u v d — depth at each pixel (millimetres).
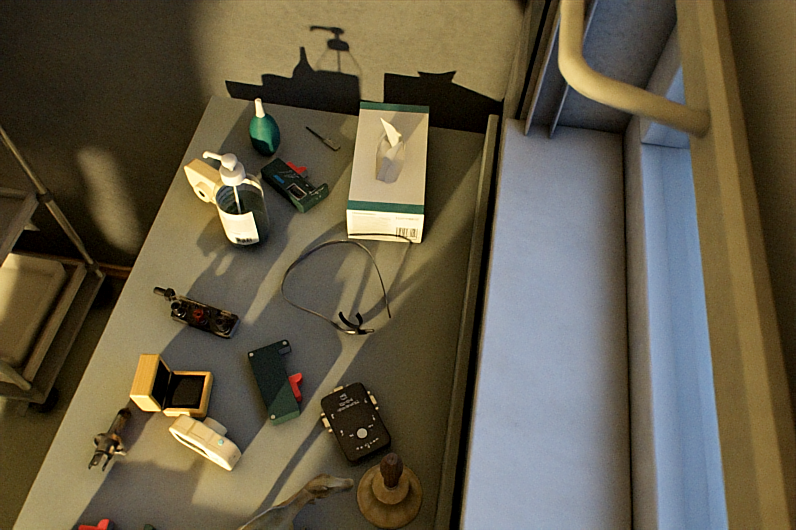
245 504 810
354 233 1018
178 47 1176
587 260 734
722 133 226
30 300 1739
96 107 1352
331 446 852
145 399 813
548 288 713
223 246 1015
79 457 835
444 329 948
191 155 1113
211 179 1006
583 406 641
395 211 967
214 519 800
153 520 797
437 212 1062
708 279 213
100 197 1638
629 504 592
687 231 695
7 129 1466
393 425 869
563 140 832
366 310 961
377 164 1031
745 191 209
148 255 1002
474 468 606
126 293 965
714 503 544
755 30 229
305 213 1054
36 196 1533
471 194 1084
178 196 1065
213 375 900
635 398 632
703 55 250
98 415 865
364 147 1033
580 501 592
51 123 1421
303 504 728
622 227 760
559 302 704
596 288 714
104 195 1627
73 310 1795
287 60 1159
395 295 977
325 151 1126
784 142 196
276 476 829
